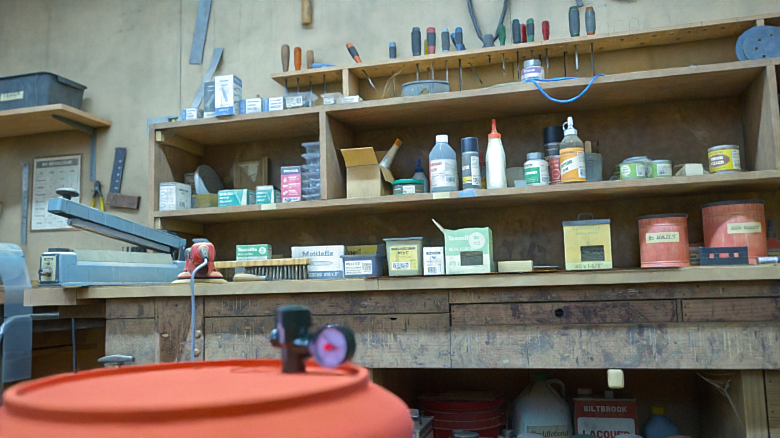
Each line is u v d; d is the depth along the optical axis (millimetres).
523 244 2078
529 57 2117
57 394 723
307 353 836
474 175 1871
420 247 1887
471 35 2201
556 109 2048
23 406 612
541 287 1461
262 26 2411
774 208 1901
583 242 1811
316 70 2199
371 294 1562
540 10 2148
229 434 569
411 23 2260
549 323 1455
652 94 1914
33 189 2603
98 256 1789
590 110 2064
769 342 1335
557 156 1880
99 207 2519
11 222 2620
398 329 1538
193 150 2331
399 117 2090
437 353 1508
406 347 1528
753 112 1823
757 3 1978
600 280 1400
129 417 573
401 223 2189
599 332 1421
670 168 1761
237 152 2375
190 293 1653
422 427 1575
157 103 2497
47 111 2321
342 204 1952
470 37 2201
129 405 577
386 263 2105
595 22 2012
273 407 609
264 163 2318
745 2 1987
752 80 1807
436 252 1849
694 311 1381
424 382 2111
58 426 580
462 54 2073
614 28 2080
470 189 1866
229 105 2072
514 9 2171
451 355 1499
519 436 1587
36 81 2353
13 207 2625
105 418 574
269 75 2384
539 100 1943
